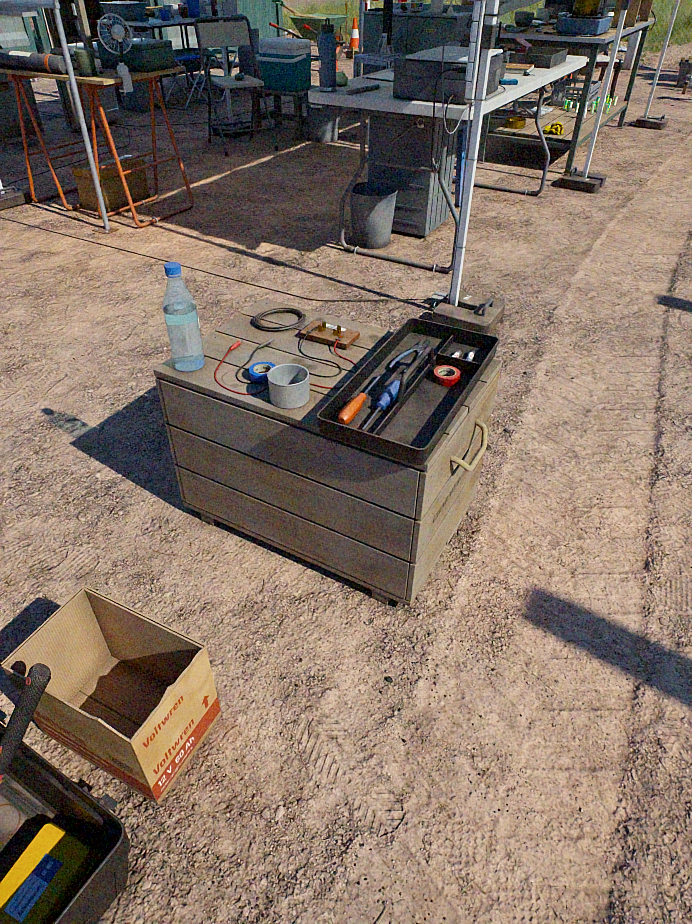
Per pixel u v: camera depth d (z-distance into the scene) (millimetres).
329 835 1071
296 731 1214
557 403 2107
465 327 2472
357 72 5759
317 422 1238
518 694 1276
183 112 5972
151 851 1051
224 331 1536
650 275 2955
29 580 1504
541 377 2236
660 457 1881
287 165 4480
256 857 1044
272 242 3279
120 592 1477
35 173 4296
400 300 2730
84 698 1258
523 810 1103
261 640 1375
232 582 1502
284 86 5040
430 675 1309
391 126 3063
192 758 1173
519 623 1412
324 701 1263
